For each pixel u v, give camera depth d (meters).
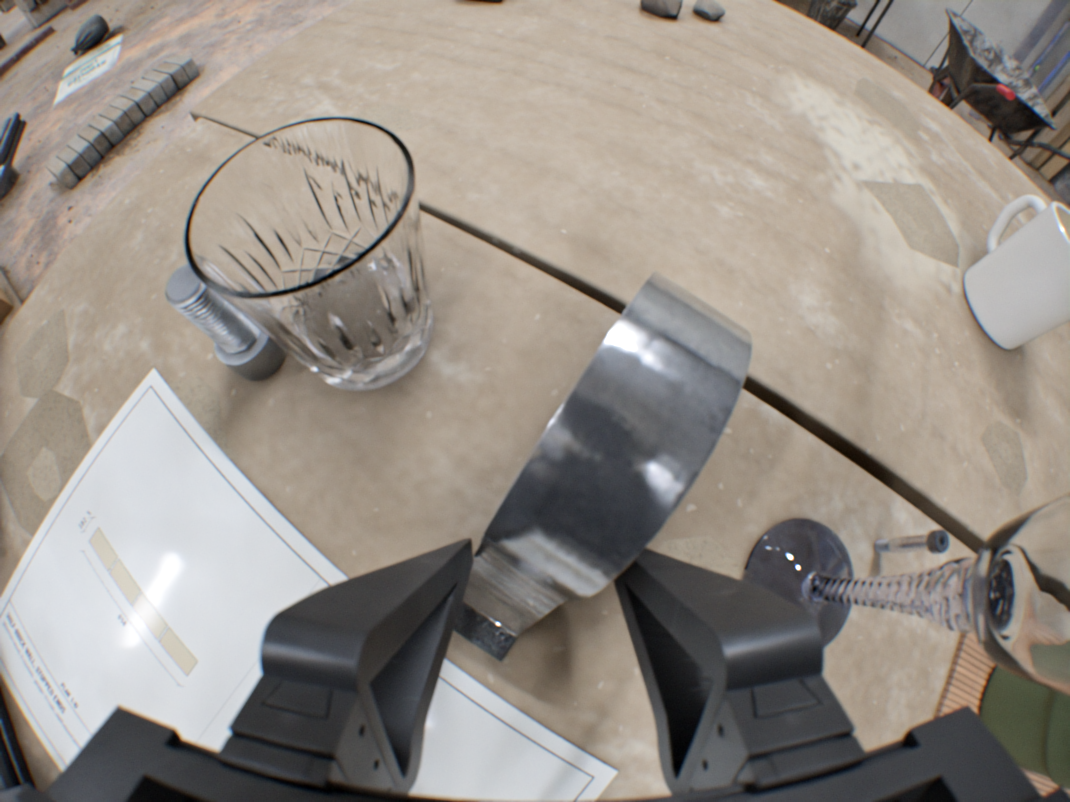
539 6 0.323
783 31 0.361
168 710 0.133
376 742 0.064
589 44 0.300
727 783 0.051
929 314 0.233
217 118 0.252
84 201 1.139
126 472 0.166
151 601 0.148
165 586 0.151
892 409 0.206
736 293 0.221
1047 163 1.776
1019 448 0.205
